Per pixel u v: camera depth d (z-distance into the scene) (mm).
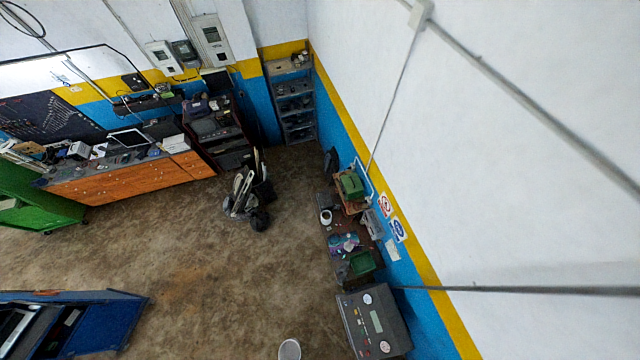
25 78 2354
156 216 3602
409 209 1458
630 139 450
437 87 918
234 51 2560
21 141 2892
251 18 2504
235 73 3007
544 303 727
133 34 2306
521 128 644
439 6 801
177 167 3402
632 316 524
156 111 3138
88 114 2883
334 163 3221
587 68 481
